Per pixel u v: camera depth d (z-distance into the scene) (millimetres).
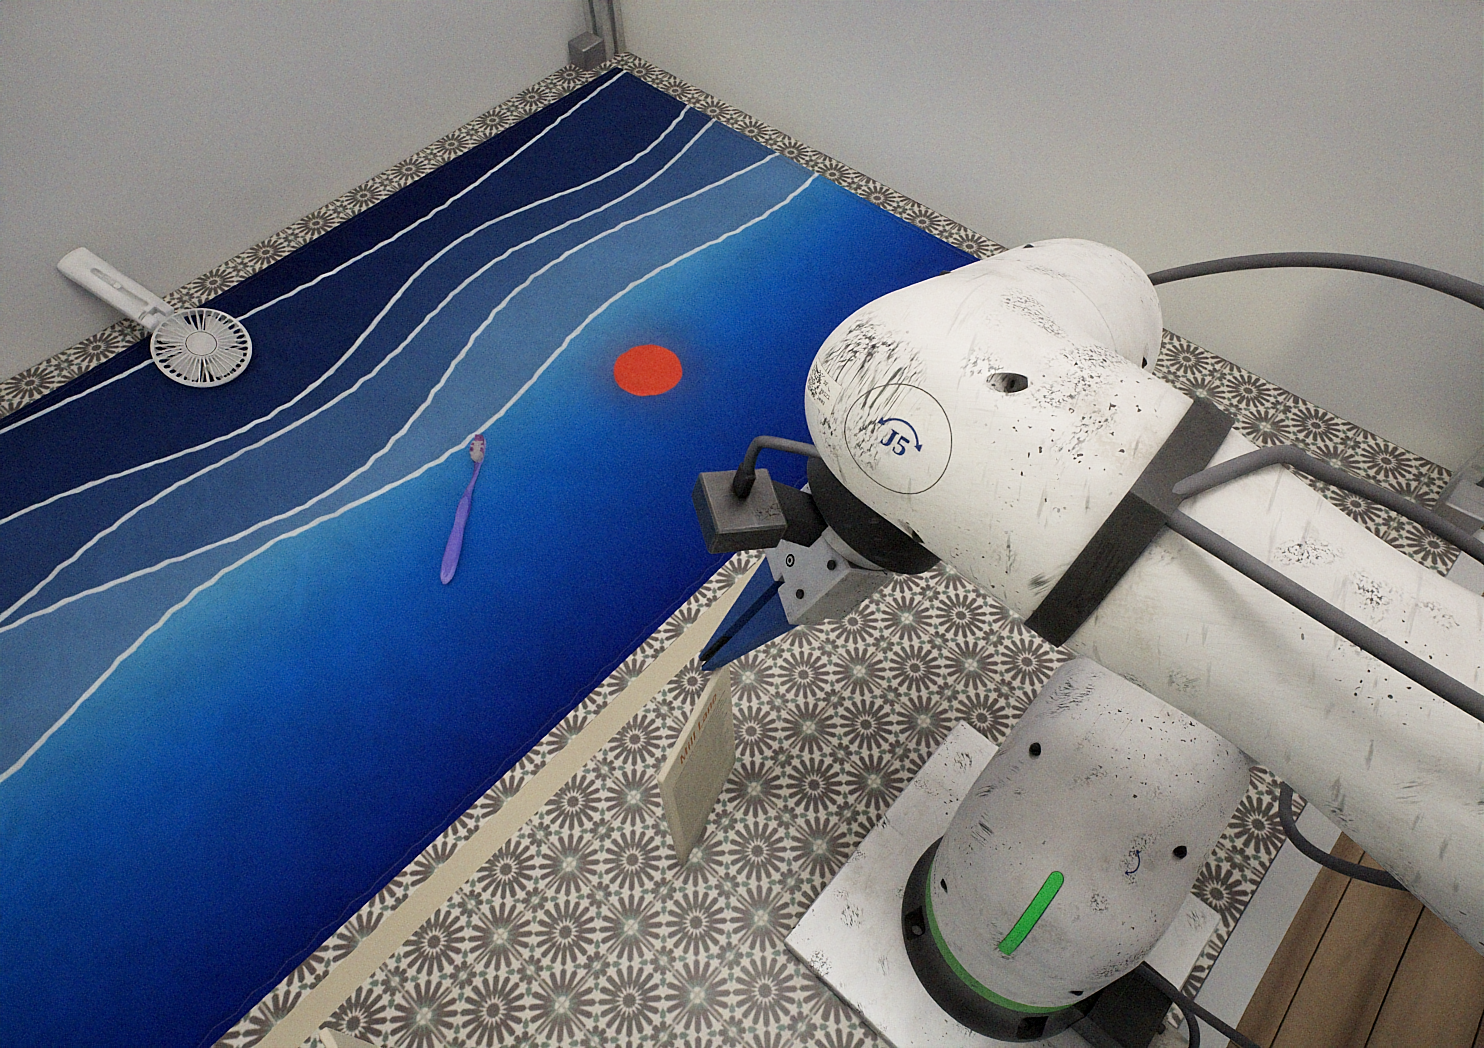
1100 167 1092
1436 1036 1549
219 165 1193
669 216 1303
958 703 908
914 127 1234
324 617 970
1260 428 1084
